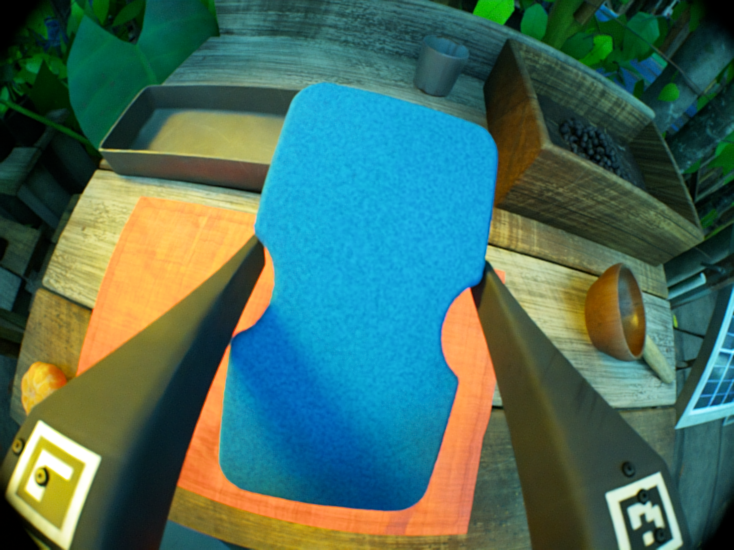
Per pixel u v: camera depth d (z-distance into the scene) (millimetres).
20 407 153
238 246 256
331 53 391
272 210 86
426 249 92
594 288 251
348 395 87
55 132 519
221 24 369
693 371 349
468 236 94
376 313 89
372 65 390
